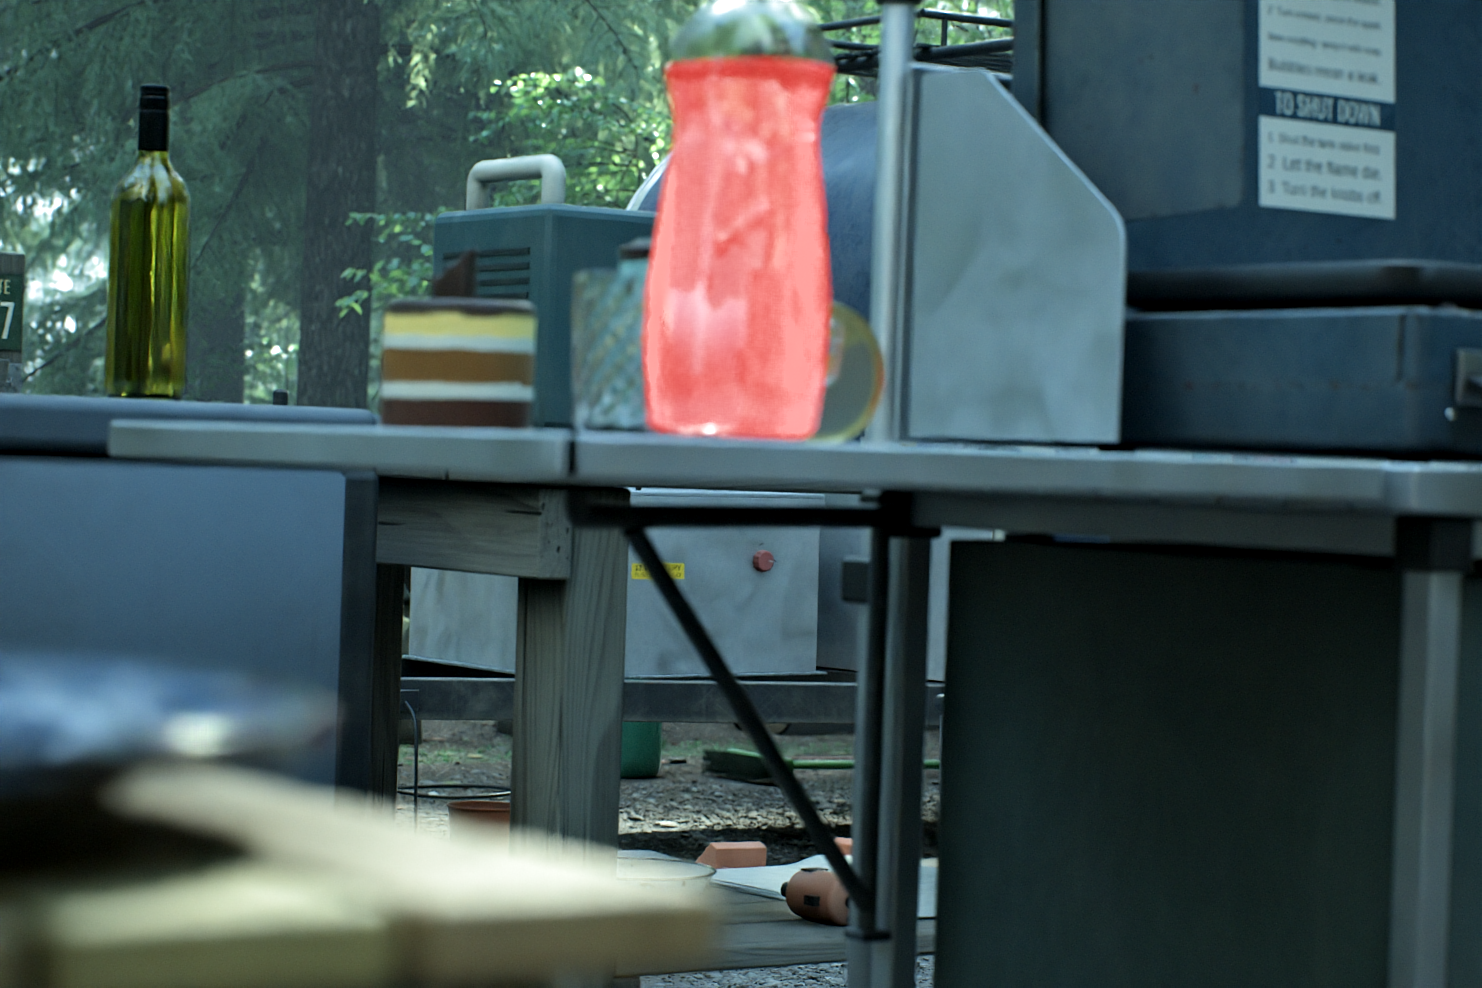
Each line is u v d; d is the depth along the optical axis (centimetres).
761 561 633.8
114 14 1543.0
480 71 1575.6
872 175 667.3
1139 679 194.0
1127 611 195.0
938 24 1364.6
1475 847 177.3
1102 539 629.3
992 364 203.4
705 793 783.2
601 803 300.7
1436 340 182.1
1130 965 194.0
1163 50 199.9
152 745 49.6
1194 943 189.6
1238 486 163.7
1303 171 224.8
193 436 170.4
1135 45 202.0
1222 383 193.9
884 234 211.5
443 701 602.5
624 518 177.2
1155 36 200.5
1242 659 186.9
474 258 184.0
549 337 302.6
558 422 303.3
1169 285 200.8
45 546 279.4
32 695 63.8
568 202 1320.3
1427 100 232.2
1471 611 176.7
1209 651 189.2
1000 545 204.9
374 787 334.7
